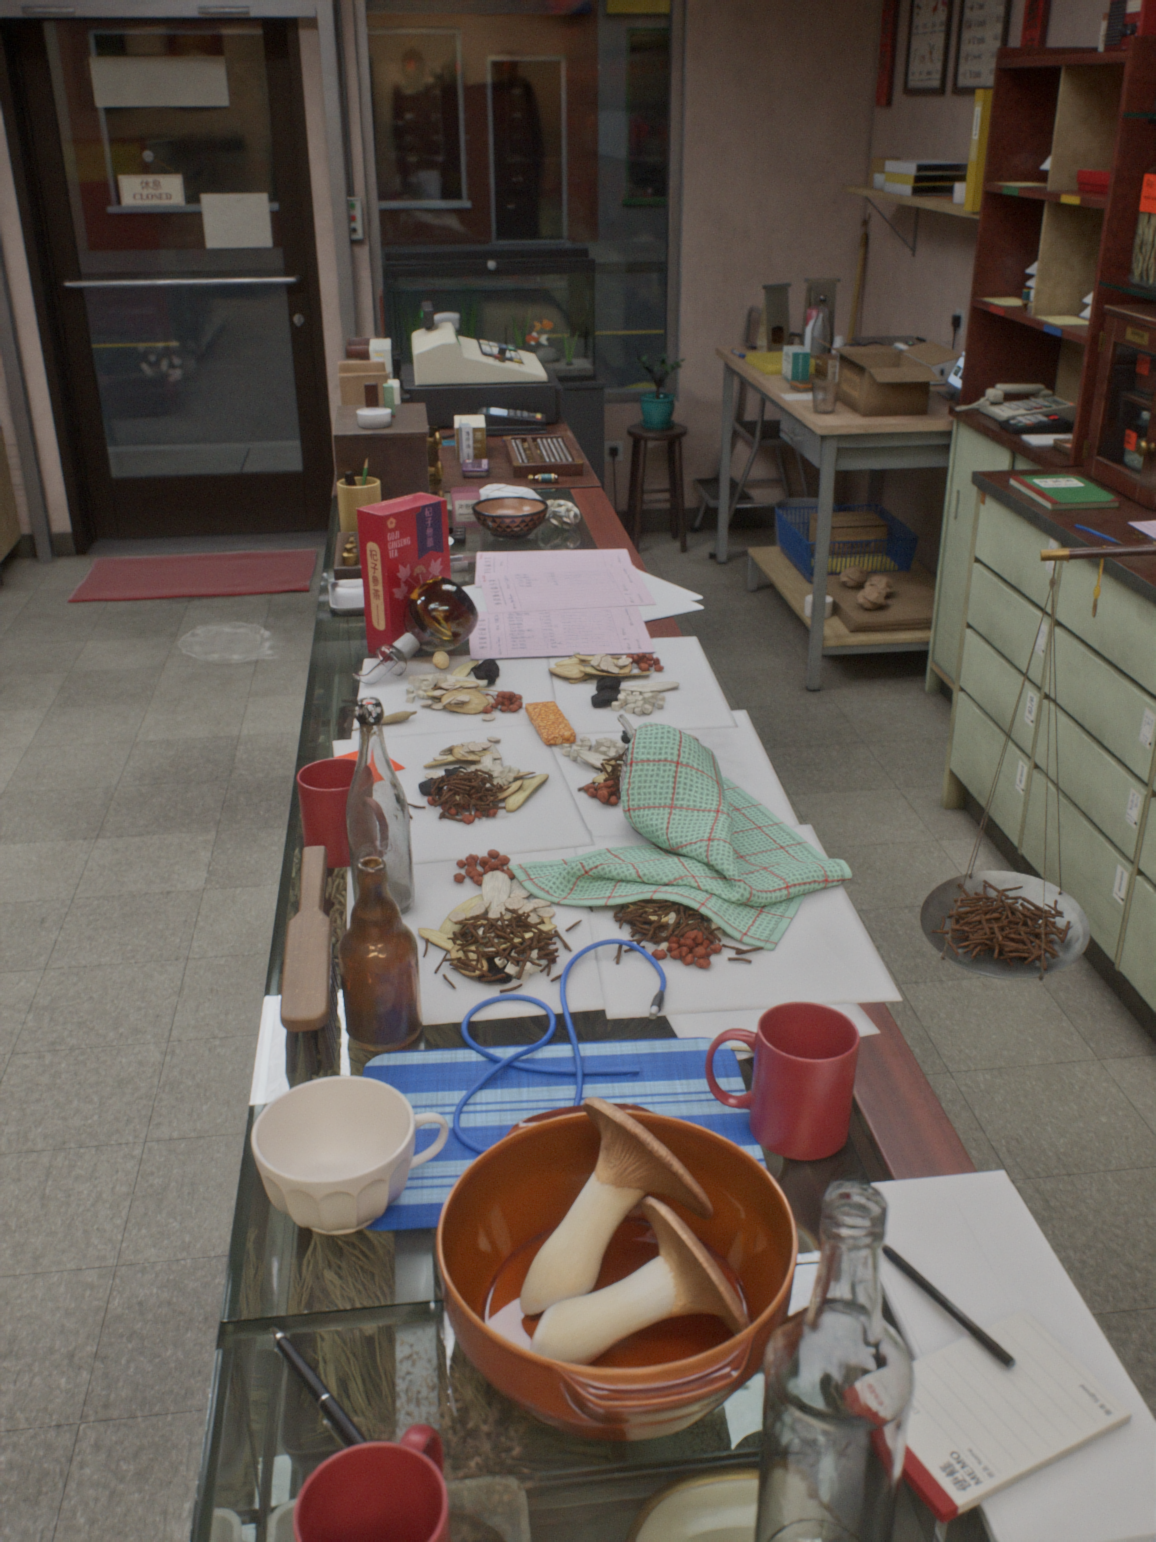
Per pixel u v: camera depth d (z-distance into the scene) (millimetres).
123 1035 2866
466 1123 1164
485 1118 1170
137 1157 2535
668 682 2023
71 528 5840
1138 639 2684
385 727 1903
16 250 5369
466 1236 994
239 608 5265
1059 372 4078
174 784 3915
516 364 3636
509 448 3280
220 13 4992
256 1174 2493
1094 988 2996
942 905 1463
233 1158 2531
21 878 3446
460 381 3587
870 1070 1228
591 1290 995
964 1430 866
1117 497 3159
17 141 5212
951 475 4185
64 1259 2313
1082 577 2895
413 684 2026
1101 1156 2522
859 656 4777
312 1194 1001
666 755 1561
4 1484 1937
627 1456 1282
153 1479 1943
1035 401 3925
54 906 3326
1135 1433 872
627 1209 983
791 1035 1164
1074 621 2941
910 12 5043
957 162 4610
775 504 5528
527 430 3526
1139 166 3154
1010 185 3721
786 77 5449
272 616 5181
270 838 3625
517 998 1323
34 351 5530
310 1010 1204
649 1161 971
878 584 4647
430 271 5239
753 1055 1248
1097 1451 861
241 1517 1890
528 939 1388
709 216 5631
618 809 1680
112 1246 2338
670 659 2127
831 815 3723
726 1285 904
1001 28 4333
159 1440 1999
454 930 1431
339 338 5653
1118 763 2812
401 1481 786
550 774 1767
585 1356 913
